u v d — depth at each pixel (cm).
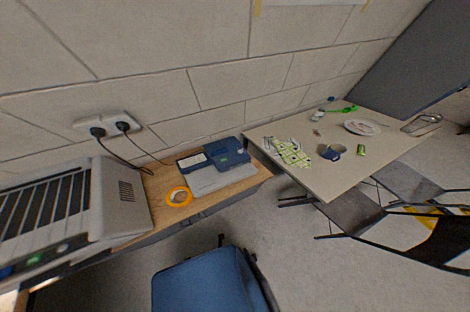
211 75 46.1
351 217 73.6
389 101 95.0
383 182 87.9
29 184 40.7
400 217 110.4
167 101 46.9
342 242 99.3
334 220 72.7
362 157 69.0
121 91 38.2
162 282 56.5
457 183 130.6
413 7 62.3
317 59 62.7
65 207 37.4
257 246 98.4
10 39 23.9
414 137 78.9
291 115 100.1
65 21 24.8
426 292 81.4
